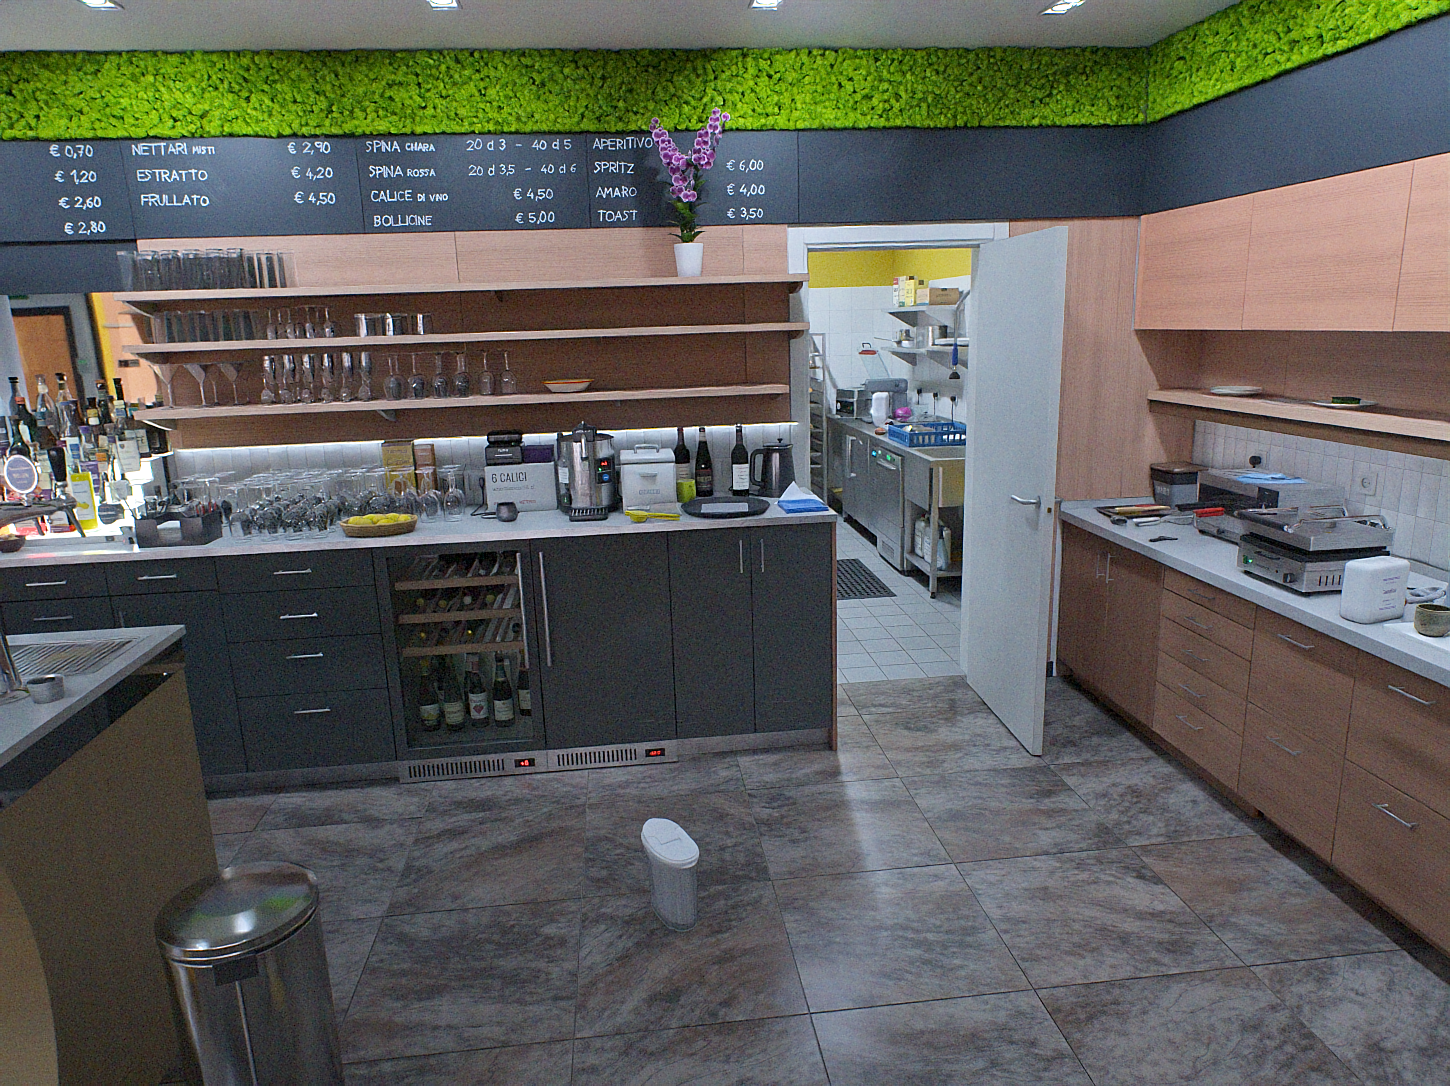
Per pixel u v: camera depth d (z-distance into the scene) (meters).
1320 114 3.062
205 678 3.535
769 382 4.069
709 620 3.702
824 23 3.486
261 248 3.759
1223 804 3.365
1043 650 3.667
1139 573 3.774
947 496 5.815
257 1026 1.823
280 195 3.719
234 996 1.793
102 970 2.053
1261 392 3.908
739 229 3.944
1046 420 3.474
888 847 3.164
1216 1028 2.324
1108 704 4.220
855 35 3.648
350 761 3.670
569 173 3.817
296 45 3.539
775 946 2.683
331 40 3.493
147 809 2.278
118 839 2.145
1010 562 3.898
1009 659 3.963
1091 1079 2.184
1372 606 2.679
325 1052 1.956
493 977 2.594
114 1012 2.089
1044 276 3.431
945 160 3.968
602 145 3.806
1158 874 2.963
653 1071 2.249
